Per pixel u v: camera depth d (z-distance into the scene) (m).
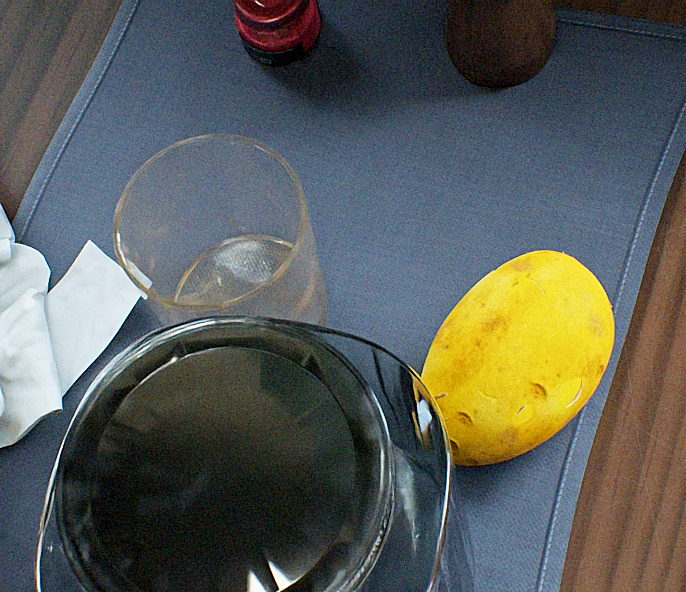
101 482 0.518
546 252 0.653
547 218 0.721
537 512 0.661
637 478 0.663
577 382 0.633
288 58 0.772
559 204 0.723
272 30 0.755
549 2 0.737
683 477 0.661
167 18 0.802
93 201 0.761
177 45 0.794
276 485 0.508
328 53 0.779
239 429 0.518
